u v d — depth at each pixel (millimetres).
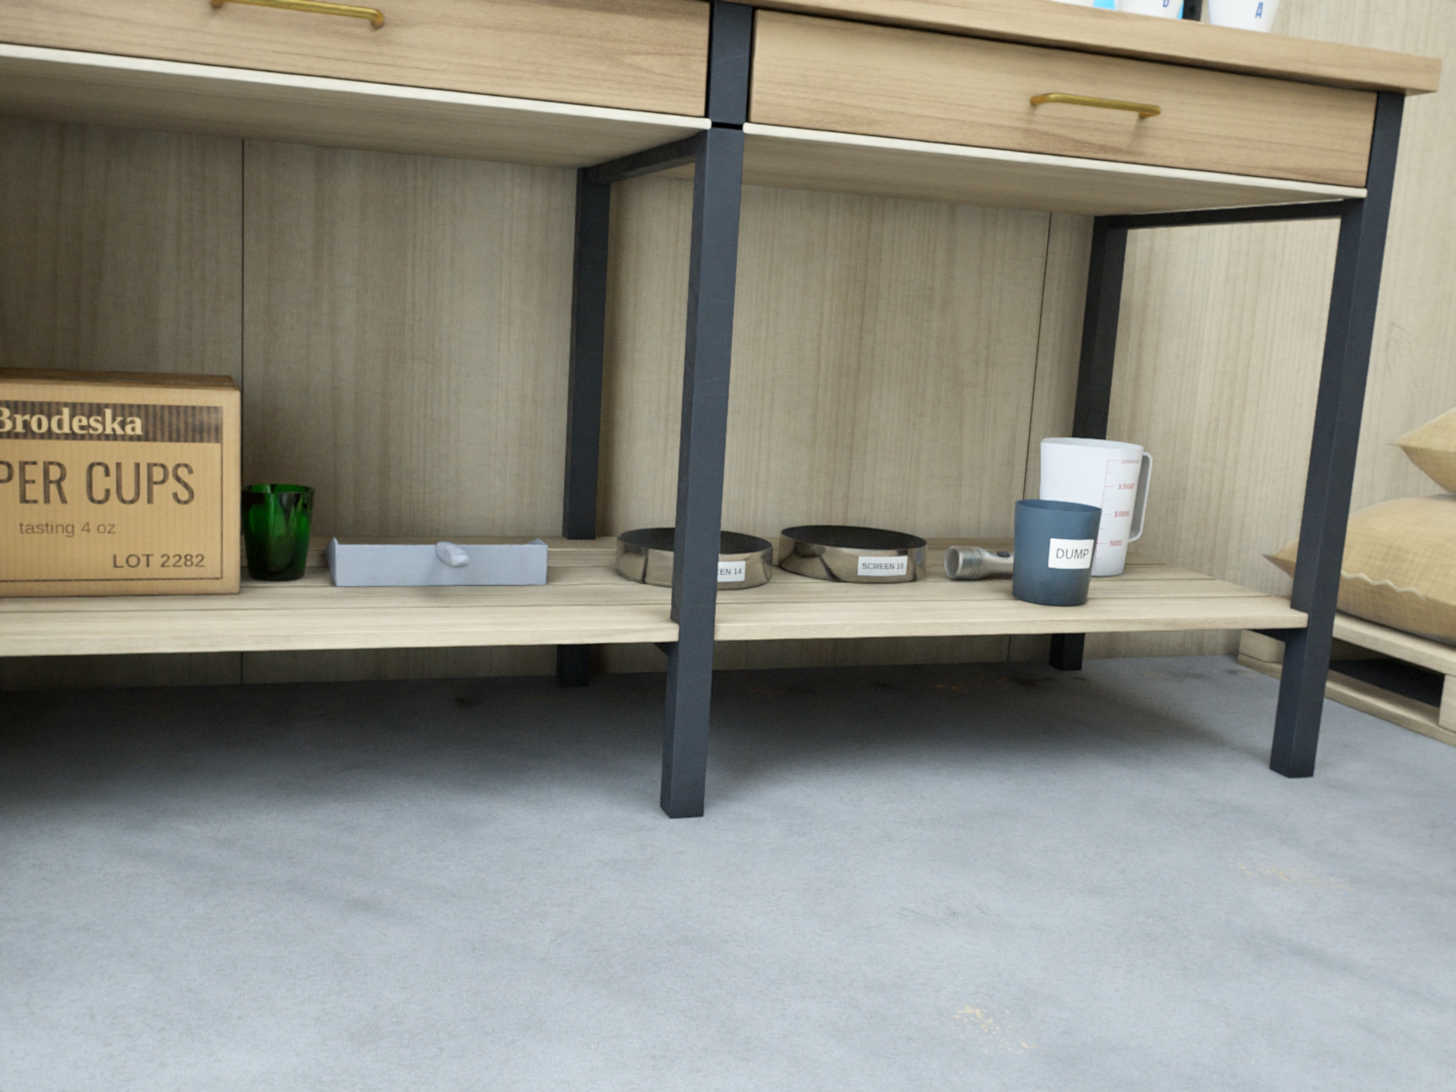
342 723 1829
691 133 1480
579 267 1960
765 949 1257
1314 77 1636
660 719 1931
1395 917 1412
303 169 1886
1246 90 1629
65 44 1235
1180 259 2352
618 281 2052
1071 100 1515
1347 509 1788
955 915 1353
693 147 1496
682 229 2069
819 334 2168
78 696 1876
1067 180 1724
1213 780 1812
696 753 1555
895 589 1802
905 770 1777
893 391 2225
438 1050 1058
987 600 1780
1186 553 2463
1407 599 2165
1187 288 2367
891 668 2288
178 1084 993
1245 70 1618
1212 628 1759
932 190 1968
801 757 1804
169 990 1122
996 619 1657
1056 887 1436
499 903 1319
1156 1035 1146
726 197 1454
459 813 1539
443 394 1999
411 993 1141
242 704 1885
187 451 1502
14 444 1441
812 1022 1133
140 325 1856
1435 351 2561
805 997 1174
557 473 2073
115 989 1119
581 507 2022
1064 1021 1160
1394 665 2529
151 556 1508
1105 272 2231
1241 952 1310
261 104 1455
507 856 1430
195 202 1851
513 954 1219
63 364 1834
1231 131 1632
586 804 1590
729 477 2162
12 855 1360
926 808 1644
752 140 1509
